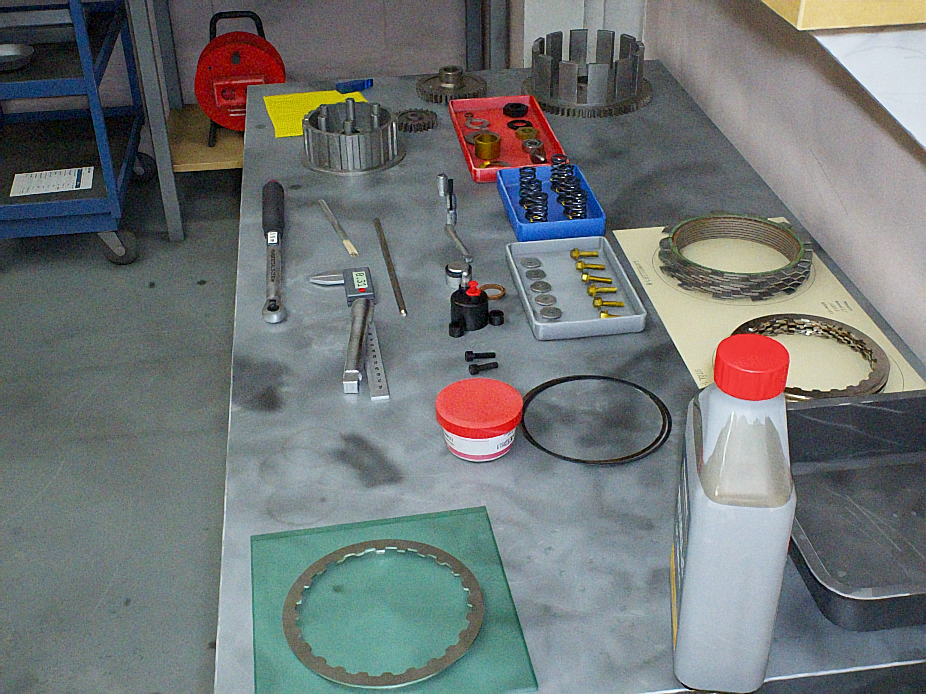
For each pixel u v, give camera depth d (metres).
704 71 1.572
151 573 2.125
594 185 1.391
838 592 0.735
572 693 0.738
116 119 3.512
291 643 0.768
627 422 0.984
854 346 1.071
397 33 3.551
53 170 3.192
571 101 1.582
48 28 3.090
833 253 1.220
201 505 2.286
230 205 3.451
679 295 1.162
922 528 0.860
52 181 3.129
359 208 1.348
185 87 3.550
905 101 0.726
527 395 1.018
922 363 1.052
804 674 0.749
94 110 2.842
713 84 1.541
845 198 1.181
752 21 1.386
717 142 1.496
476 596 0.802
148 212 3.420
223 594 0.819
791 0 0.600
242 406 1.013
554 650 0.769
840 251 1.203
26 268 3.137
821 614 0.793
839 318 1.119
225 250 3.206
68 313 2.929
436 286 1.188
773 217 1.309
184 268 3.121
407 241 1.275
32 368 2.716
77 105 3.534
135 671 1.928
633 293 1.131
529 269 1.209
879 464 0.924
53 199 3.034
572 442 0.961
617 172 1.422
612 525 0.873
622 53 1.667
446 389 0.956
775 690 0.752
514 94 1.658
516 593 0.815
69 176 3.156
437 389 1.030
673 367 1.054
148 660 1.948
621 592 0.814
